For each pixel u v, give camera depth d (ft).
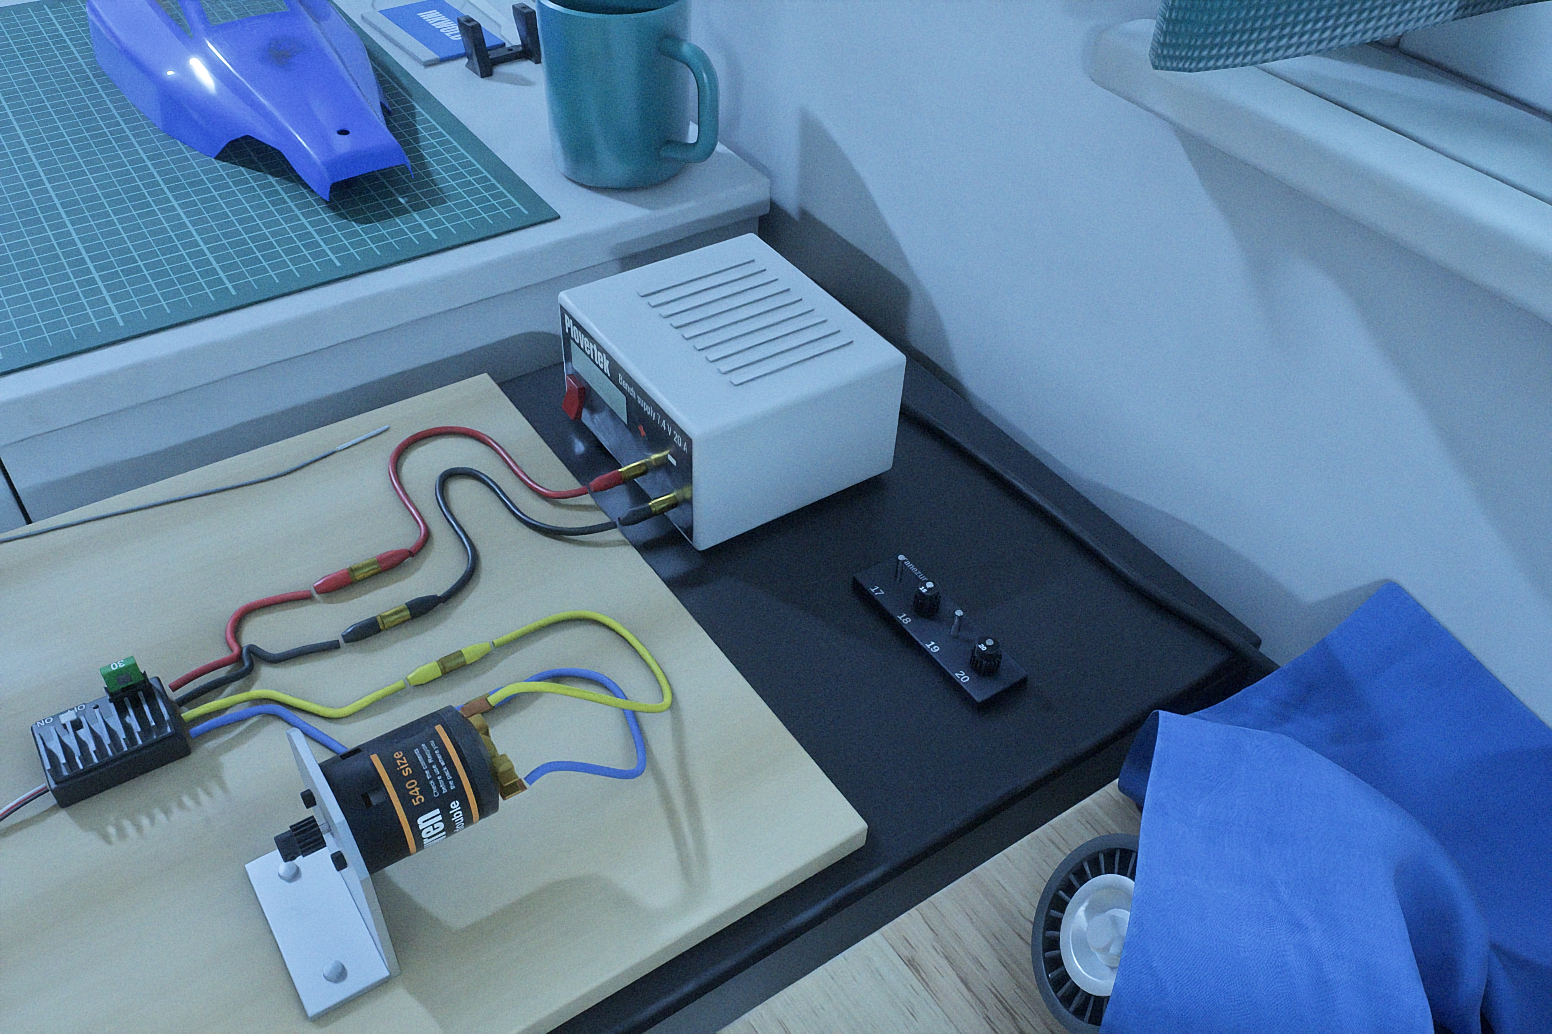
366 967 1.246
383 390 2.141
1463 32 1.421
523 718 1.490
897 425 1.847
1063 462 2.004
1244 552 1.752
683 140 2.261
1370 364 1.479
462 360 2.198
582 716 1.496
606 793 1.418
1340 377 1.520
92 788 1.378
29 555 1.650
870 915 1.593
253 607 1.589
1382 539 1.554
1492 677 1.489
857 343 1.779
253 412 2.024
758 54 2.304
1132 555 1.810
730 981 1.465
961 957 1.344
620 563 1.685
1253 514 1.713
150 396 1.865
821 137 2.233
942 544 1.810
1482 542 1.442
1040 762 1.536
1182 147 1.591
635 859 1.358
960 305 2.078
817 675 1.622
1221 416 1.697
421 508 1.747
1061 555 1.804
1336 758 1.505
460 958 1.267
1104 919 1.222
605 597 1.639
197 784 1.404
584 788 1.422
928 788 1.501
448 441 1.855
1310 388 1.562
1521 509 1.388
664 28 2.078
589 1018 1.278
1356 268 1.449
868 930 1.619
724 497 1.712
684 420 1.639
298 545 1.684
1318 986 1.109
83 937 1.267
